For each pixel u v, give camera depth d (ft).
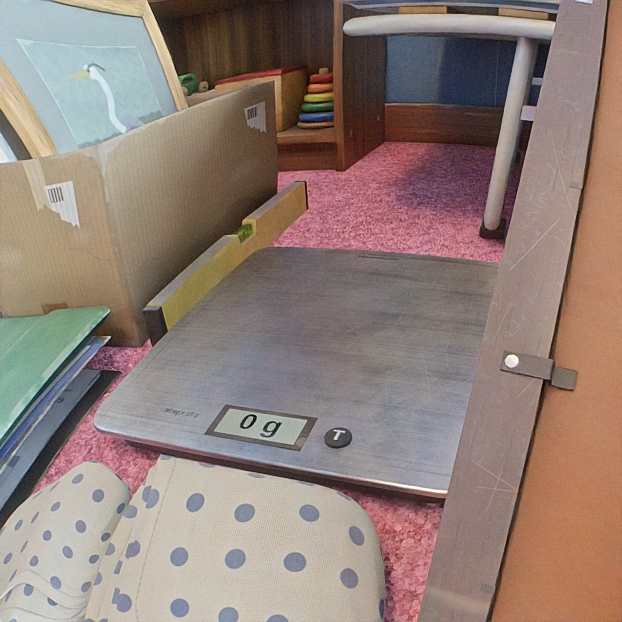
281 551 0.813
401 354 1.355
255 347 1.370
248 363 1.316
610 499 0.690
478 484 0.684
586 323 0.710
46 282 1.401
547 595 0.696
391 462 1.079
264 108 2.029
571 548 0.695
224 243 1.806
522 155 3.520
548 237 0.688
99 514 0.871
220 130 1.720
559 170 0.692
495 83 3.356
